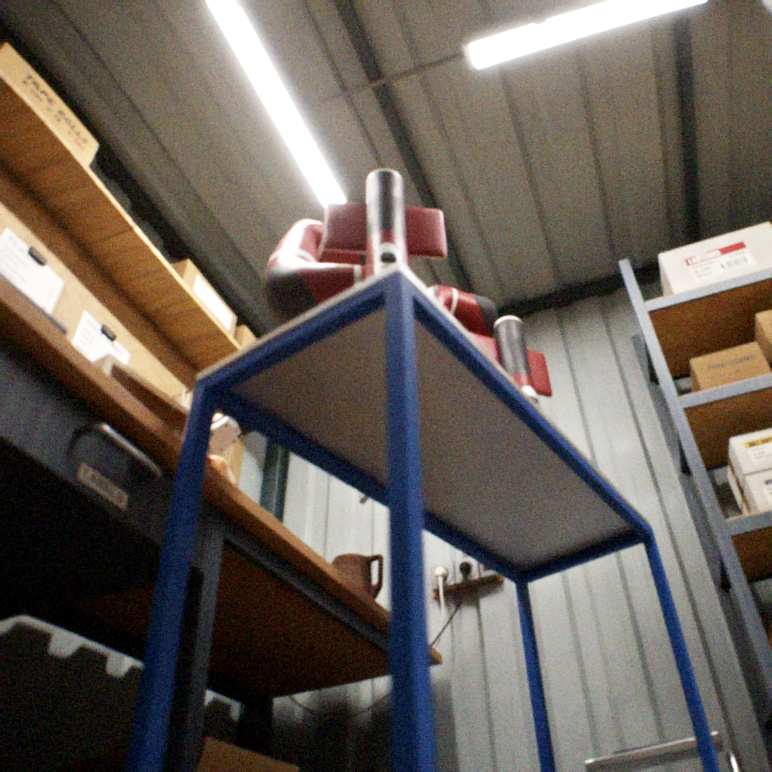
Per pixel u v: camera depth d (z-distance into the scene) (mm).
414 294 892
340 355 994
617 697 1965
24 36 1883
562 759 1900
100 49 1928
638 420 2531
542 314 2962
